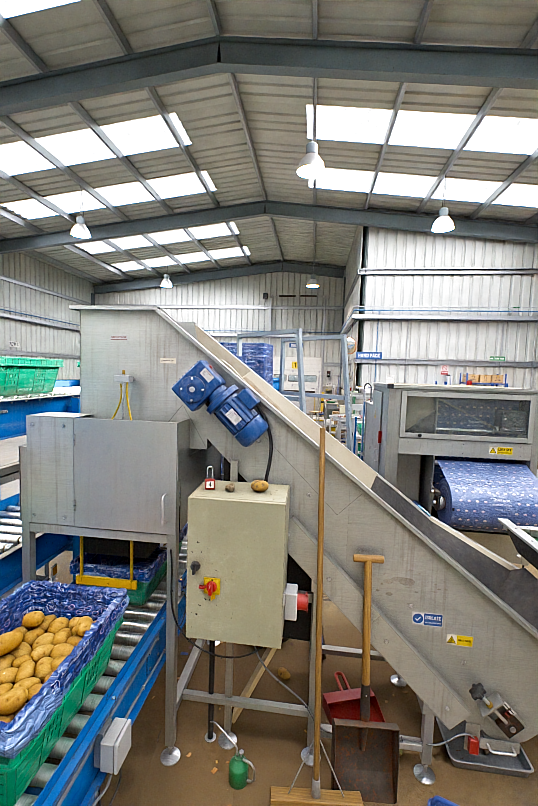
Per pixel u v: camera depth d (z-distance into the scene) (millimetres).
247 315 17317
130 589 1887
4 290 12953
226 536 1515
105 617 1366
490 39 5185
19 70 6022
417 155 7972
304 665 2384
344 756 1685
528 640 1683
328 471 1744
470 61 5189
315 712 1575
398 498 2527
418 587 1729
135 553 1905
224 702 1839
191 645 2525
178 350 1795
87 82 5897
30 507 1775
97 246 13664
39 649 1338
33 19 5228
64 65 6018
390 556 1735
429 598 1726
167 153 8498
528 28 4937
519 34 5023
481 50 5127
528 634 1681
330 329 16862
